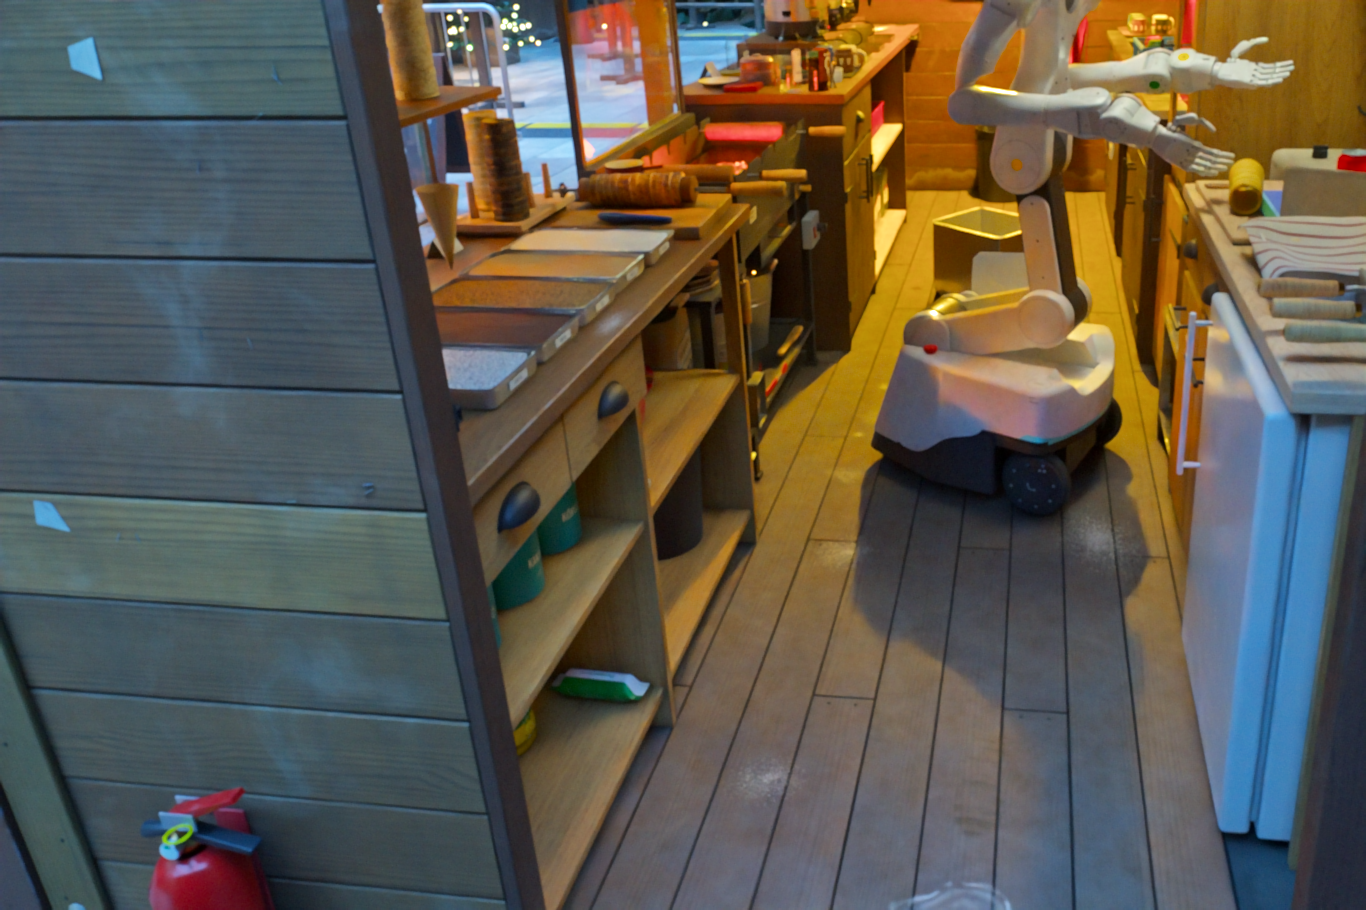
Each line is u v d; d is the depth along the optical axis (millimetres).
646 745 2147
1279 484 1606
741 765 2091
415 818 1290
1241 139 3027
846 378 3830
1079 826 1930
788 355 3590
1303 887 1171
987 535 2841
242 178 1013
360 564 1161
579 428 1645
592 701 2122
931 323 3022
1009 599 2574
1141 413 3508
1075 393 2834
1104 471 3148
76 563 1215
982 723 2183
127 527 1186
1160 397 3285
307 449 1116
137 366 1106
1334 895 1105
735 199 2853
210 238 1041
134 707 1285
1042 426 2791
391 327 1048
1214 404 2009
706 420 2414
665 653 2129
